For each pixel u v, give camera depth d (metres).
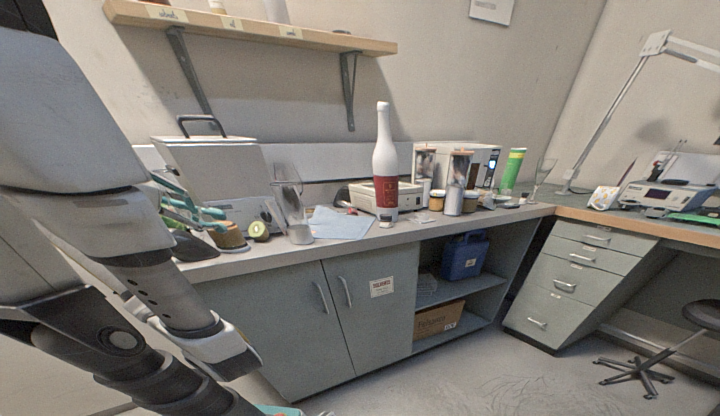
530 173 1.425
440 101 0.938
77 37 0.523
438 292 1.290
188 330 0.333
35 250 0.257
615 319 1.629
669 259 1.216
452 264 1.284
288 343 0.894
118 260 0.232
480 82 0.957
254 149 0.560
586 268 1.131
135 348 0.363
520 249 1.256
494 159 0.925
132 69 0.581
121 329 0.341
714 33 0.859
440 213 0.926
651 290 1.367
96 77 0.566
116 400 1.193
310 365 1.051
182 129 0.508
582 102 1.165
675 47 0.924
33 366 0.921
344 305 0.892
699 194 0.932
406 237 0.785
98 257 0.228
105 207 0.194
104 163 0.182
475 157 0.870
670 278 1.283
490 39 0.873
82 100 0.165
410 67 0.823
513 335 1.755
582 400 1.370
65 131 0.161
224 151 0.539
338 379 1.245
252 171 0.586
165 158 0.566
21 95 0.142
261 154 0.572
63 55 0.153
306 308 0.818
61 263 0.281
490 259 1.411
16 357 0.876
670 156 1.053
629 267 1.019
